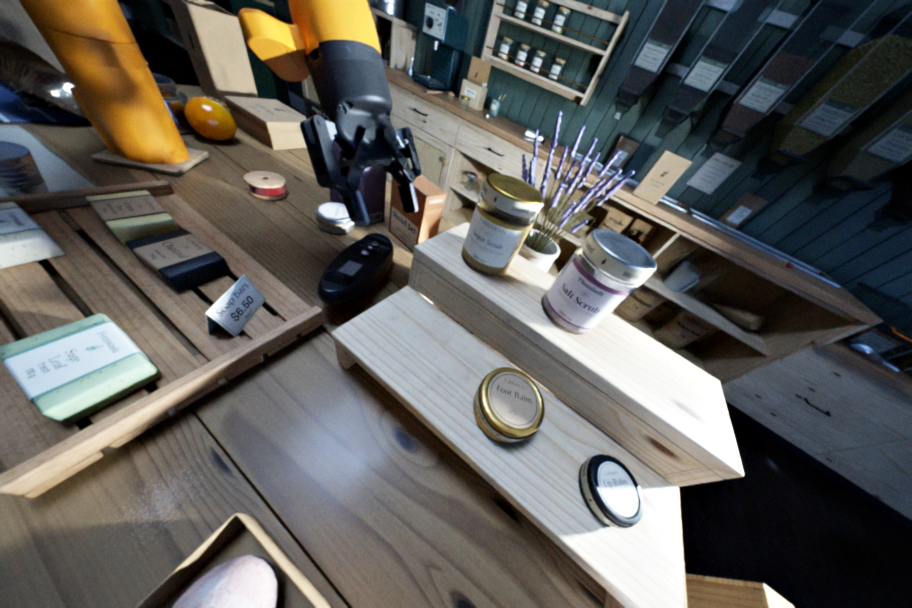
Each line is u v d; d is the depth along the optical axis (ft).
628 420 0.834
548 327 0.896
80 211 1.088
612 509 0.688
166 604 0.553
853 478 4.645
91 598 0.535
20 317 0.774
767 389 4.704
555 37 4.846
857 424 4.232
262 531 0.636
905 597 3.817
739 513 3.957
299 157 2.141
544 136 6.027
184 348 0.848
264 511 0.694
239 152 1.915
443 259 0.990
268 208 1.570
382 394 1.001
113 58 1.195
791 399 4.573
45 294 0.836
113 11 1.141
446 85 6.174
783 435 4.937
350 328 0.910
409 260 1.628
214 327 0.916
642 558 0.689
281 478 0.748
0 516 0.570
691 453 0.763
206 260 1.008
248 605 0.487
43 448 0.612
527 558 0.789
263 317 1.004
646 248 5.484
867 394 3.983
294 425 0.846
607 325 1.011
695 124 4.618
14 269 0.860
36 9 1.036
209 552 0.597
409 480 0.836
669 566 0.695
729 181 4.732
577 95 5.149
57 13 1.051
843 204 4.157
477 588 0.712
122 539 0.596
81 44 1.124
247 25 0.642
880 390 3.880
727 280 5.482
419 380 0.852
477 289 0.926
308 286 1.254
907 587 3.937
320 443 0.834
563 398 0.954
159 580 0.574
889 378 3.697
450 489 0.852
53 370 0.649
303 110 10.308
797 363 4.273
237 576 0.510
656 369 0.913
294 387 0.925
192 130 1.881
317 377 0.972
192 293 0.986
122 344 0.731
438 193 1.446
